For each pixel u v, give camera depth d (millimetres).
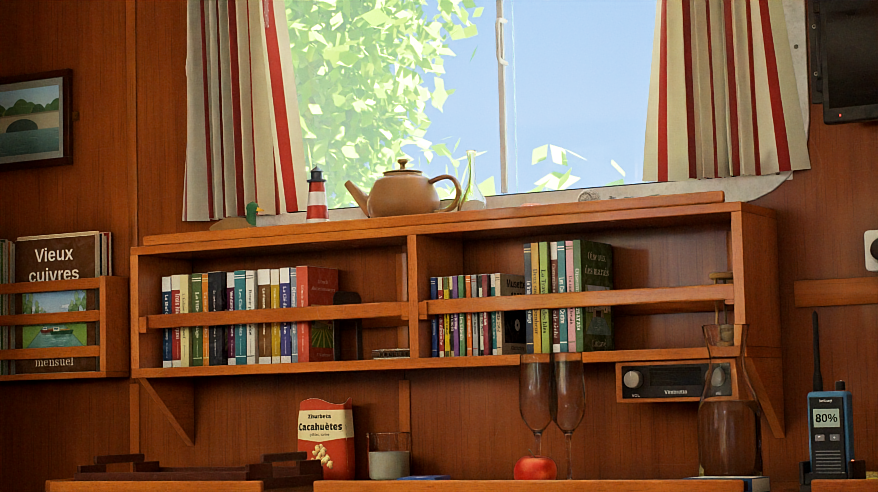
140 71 3850
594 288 3229
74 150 3919
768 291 3123
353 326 3562
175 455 3746
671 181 3320
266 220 3673
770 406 3104
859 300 3103
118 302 3795
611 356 3122
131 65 3857
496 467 3406
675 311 3255
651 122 3274
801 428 3141
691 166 3208
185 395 3708
